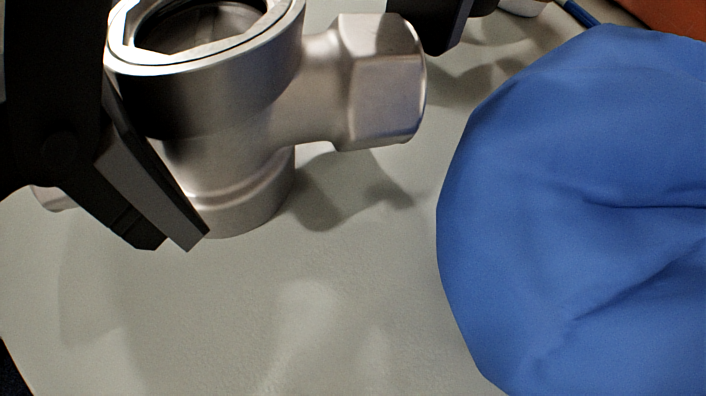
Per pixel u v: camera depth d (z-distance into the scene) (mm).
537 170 87
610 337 60
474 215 86
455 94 148
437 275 107
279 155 89
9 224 57
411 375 91
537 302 69
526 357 69
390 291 100
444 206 92
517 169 87
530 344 69
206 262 86
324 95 77
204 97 50
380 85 80
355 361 88
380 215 110
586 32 98
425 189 120
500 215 84
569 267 70
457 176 90
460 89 151
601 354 60
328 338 88
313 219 103
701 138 72
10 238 56
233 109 57
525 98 87
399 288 102
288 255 95
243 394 74
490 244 80
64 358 54
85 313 63
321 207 105
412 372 91
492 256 78
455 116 141
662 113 72
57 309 59
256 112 63
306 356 84
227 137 66
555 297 68
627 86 76
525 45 189
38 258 61
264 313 86
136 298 73
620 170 79
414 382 90
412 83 83
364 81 77
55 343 54
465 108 146
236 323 82
